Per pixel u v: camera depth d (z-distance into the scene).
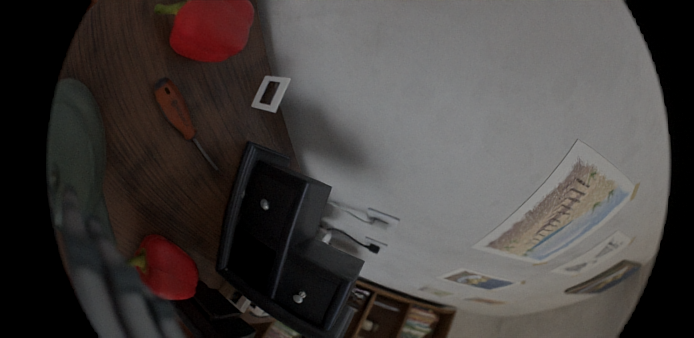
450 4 0.130
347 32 0.197
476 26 0.134
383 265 0.885
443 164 0.282
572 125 0.133
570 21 0.065
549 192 0.208
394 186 0.376
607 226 0.147
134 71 0.075
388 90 0.236
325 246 0.298
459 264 0.533
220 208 0.239
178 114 0.128
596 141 0.115
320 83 0.271
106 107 0.055
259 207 0.257
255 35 0.198
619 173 0.095
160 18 0.074
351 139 0.332
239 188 0.251
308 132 0.368
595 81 0.080
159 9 0.060
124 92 0.072
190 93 0.150
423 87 0.212
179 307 0.127
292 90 0.303
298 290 0.225
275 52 0.256
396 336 1.128
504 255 0.387
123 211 0.089
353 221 0.597
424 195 0.356
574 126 0.131
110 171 0.072
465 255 0.471
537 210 0.243
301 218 0.250
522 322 0.925
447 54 0.170
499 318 1.257
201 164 0.193
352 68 0.233
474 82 0.177
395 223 0.469
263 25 0.224
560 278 0.352
